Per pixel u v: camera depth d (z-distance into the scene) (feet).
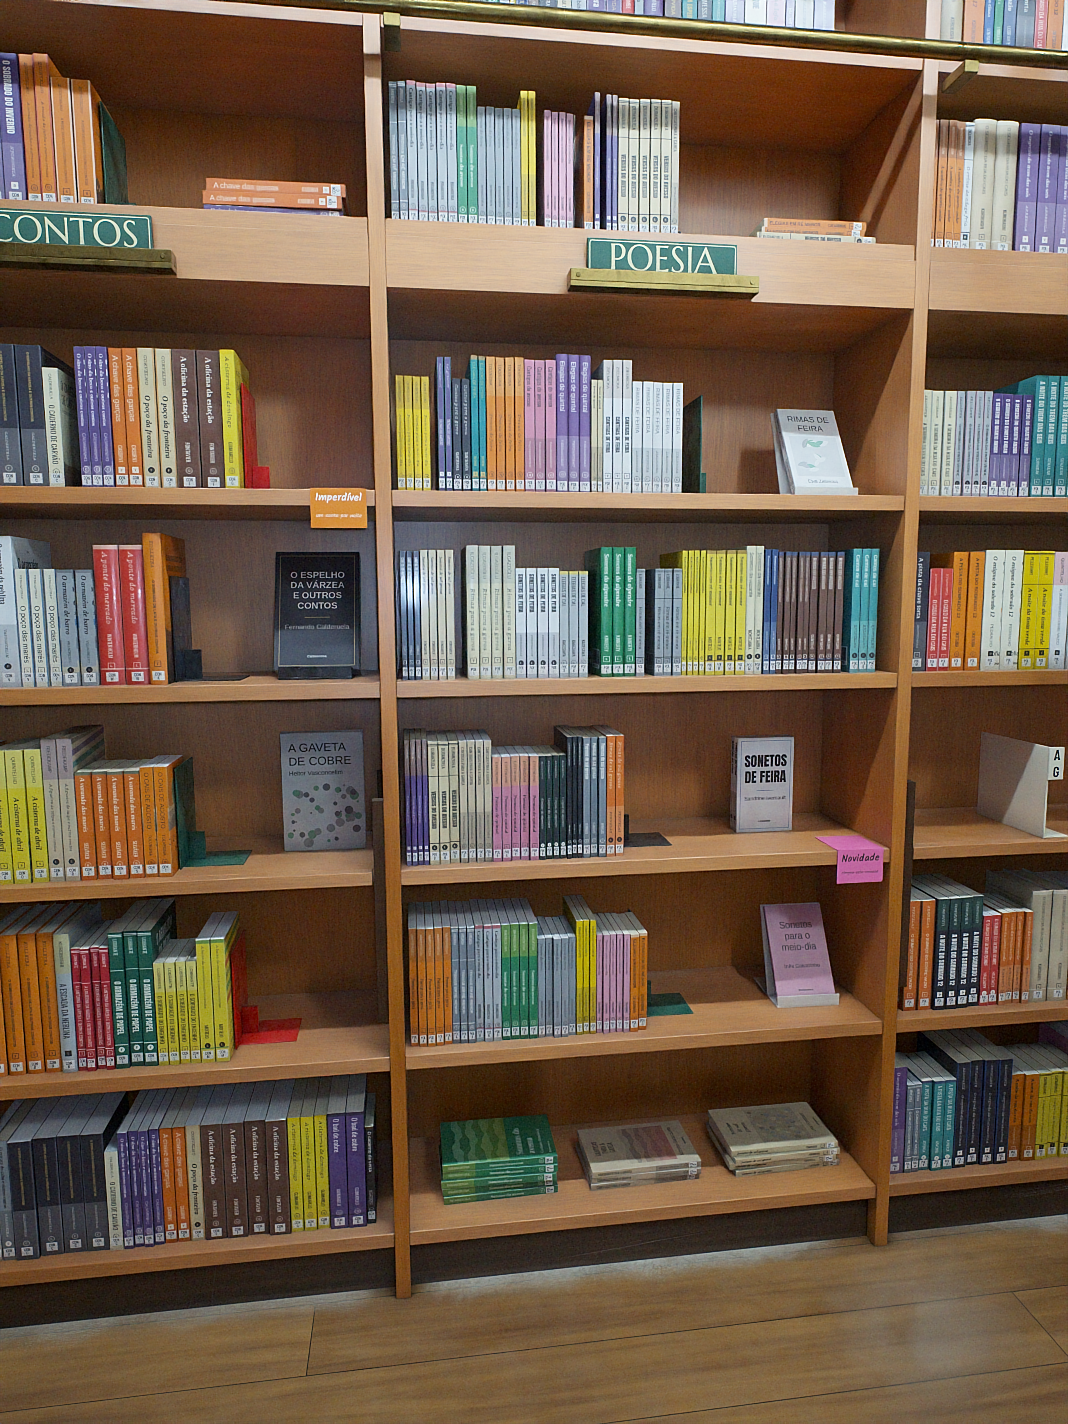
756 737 5.695
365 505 4.703
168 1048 5.004
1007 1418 4.462
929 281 4.972
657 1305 5.187
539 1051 5.199
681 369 5.779
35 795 4.752
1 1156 4.941
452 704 5.829
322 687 4.789
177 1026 4.988
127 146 5.194
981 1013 5.574
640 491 4.995
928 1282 5.350
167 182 5.244
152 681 4.754
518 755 5.097
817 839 5.562
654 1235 5.534
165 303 4.821
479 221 4.711
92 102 4.436
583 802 5.158
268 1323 5.073
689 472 5.339
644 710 6.010
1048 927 5.675
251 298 4.749
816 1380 4.684
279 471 5.516
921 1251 5.604
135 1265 5.018
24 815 4.742
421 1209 5.414
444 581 4.905
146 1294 5.134
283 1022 5.491
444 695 4.883
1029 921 5.638
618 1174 5.587
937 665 5.353
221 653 5.594
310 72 4.831
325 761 5.347
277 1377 4.720
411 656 4.935
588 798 5.157
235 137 5.266
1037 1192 5.880
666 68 4.813
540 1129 5.804
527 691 4.943
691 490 5.309
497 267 4.649
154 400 4.605
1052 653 5.466
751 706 6.110
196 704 5.610
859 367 5.584
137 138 5.196
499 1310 5.157
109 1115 5.183
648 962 6.225
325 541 5.601
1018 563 5.354
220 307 4.892
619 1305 5.189
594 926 5.259
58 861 4.804
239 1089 5.450
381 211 4.541
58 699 4.614
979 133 5.032
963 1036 6.035
